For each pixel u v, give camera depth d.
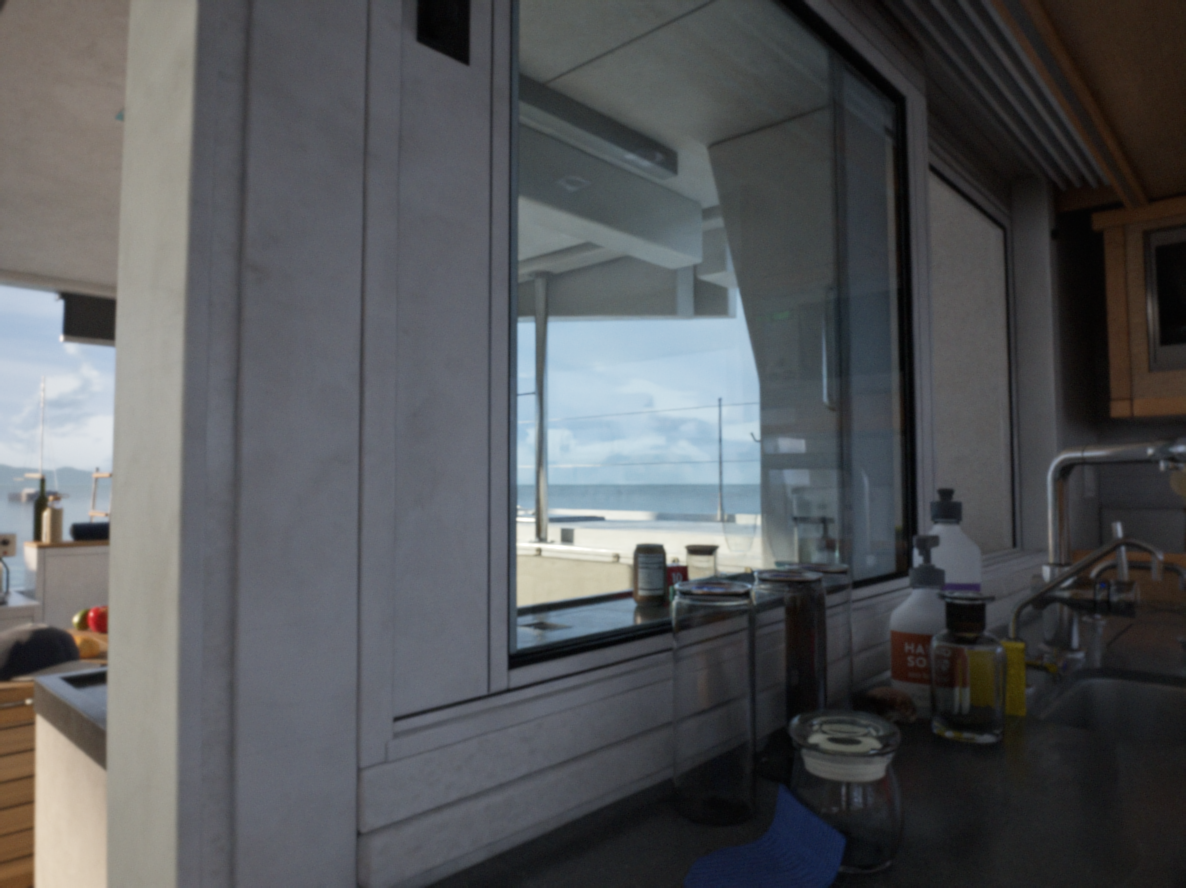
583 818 0.540
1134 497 1.874
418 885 0.445
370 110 0.431
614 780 0.544
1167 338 1.493
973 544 0.848
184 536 0.354
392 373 0.436
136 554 0.391
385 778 0.421
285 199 0.395
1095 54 1.006
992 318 1.700
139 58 0.419
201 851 0.359
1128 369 1.544
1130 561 1.249
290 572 0.391
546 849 0.494
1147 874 0.450
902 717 0.733
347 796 0.408
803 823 0.463
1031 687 0.856
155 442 0.378
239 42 0.386
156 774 0.364
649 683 0.589
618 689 0.563
